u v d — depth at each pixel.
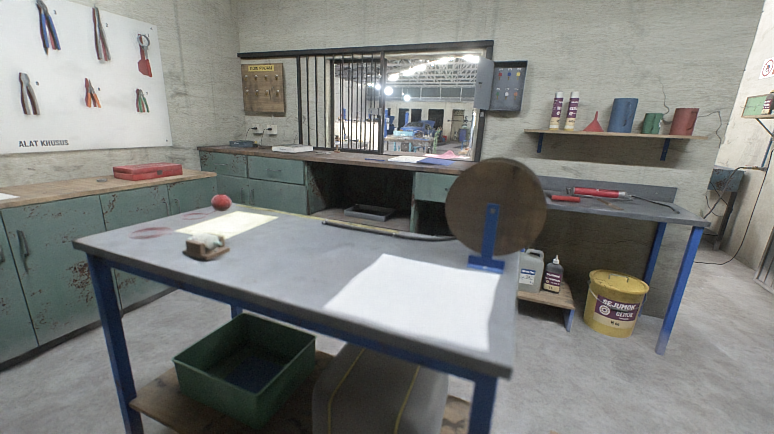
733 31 1.827
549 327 2.137
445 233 2.743
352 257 0.979
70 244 1.746
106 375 1.601
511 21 2.219
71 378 1.574
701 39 1.884
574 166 2.278
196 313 2.132
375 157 2.551
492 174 0.887
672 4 1.896
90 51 2.060
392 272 0.889
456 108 25.907
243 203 2.777
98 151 2.186
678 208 1.951
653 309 2.298
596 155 2.213
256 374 1.309
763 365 1.861
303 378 1.320
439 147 19.106
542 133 2.300
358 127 7.690
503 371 0.563
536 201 0.860
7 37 1.731
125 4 2.211
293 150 2.596
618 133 1.966
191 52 2.678
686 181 2.061
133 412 1.221
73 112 2.025
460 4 2.313
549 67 2.198
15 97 1.788
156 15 2.398
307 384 1.316
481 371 0.580
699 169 2.023
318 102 2.925
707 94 1.929
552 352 1.898
